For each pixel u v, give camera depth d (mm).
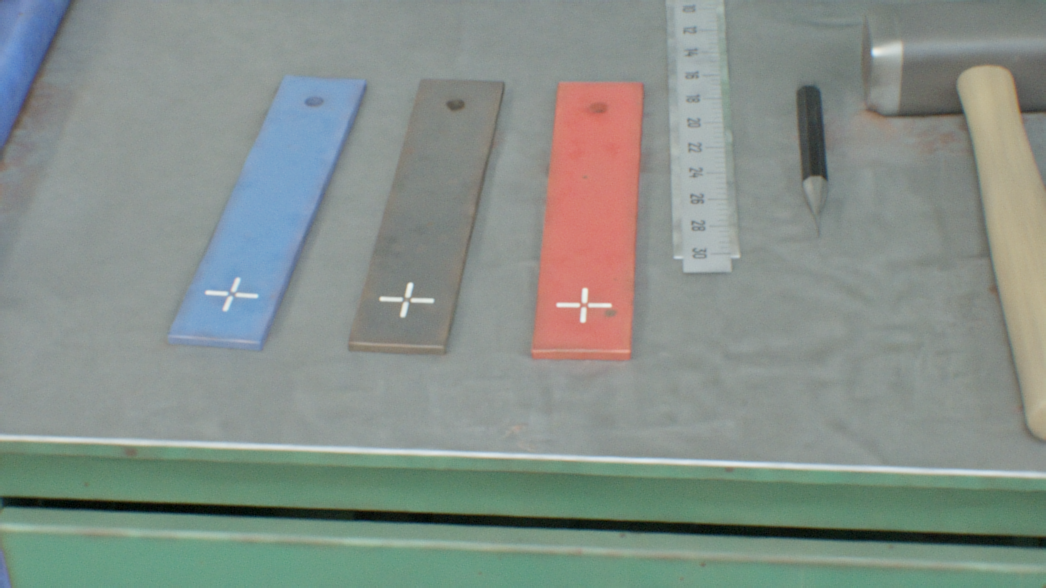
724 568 1034
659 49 1212
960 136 1145
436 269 1072
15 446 1006
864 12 1232
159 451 1000
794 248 1083
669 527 1193
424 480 1037
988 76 1129
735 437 987
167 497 1057
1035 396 968
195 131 1172
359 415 1006
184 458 1001
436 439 993
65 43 1237
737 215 1103
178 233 1108
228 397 1018
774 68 1195
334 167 1142
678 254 1080
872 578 1029
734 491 1024
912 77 1139
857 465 972
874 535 1183
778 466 974
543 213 1110
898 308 1047
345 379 1024
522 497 1037
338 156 1148
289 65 1214
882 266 1070
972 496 1013
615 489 1029
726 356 1027
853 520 1027
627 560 1037
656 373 1020
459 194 1115
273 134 1158
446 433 996
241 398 1017
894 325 1038
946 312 1044
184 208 1123
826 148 1141
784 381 1013
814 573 1031
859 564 1026
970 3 1154
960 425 988
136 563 1066
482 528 1048
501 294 1065
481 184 1122
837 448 980
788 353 1027
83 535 1058
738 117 1164
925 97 1147
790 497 1023
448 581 1054
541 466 985
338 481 1042
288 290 1073
